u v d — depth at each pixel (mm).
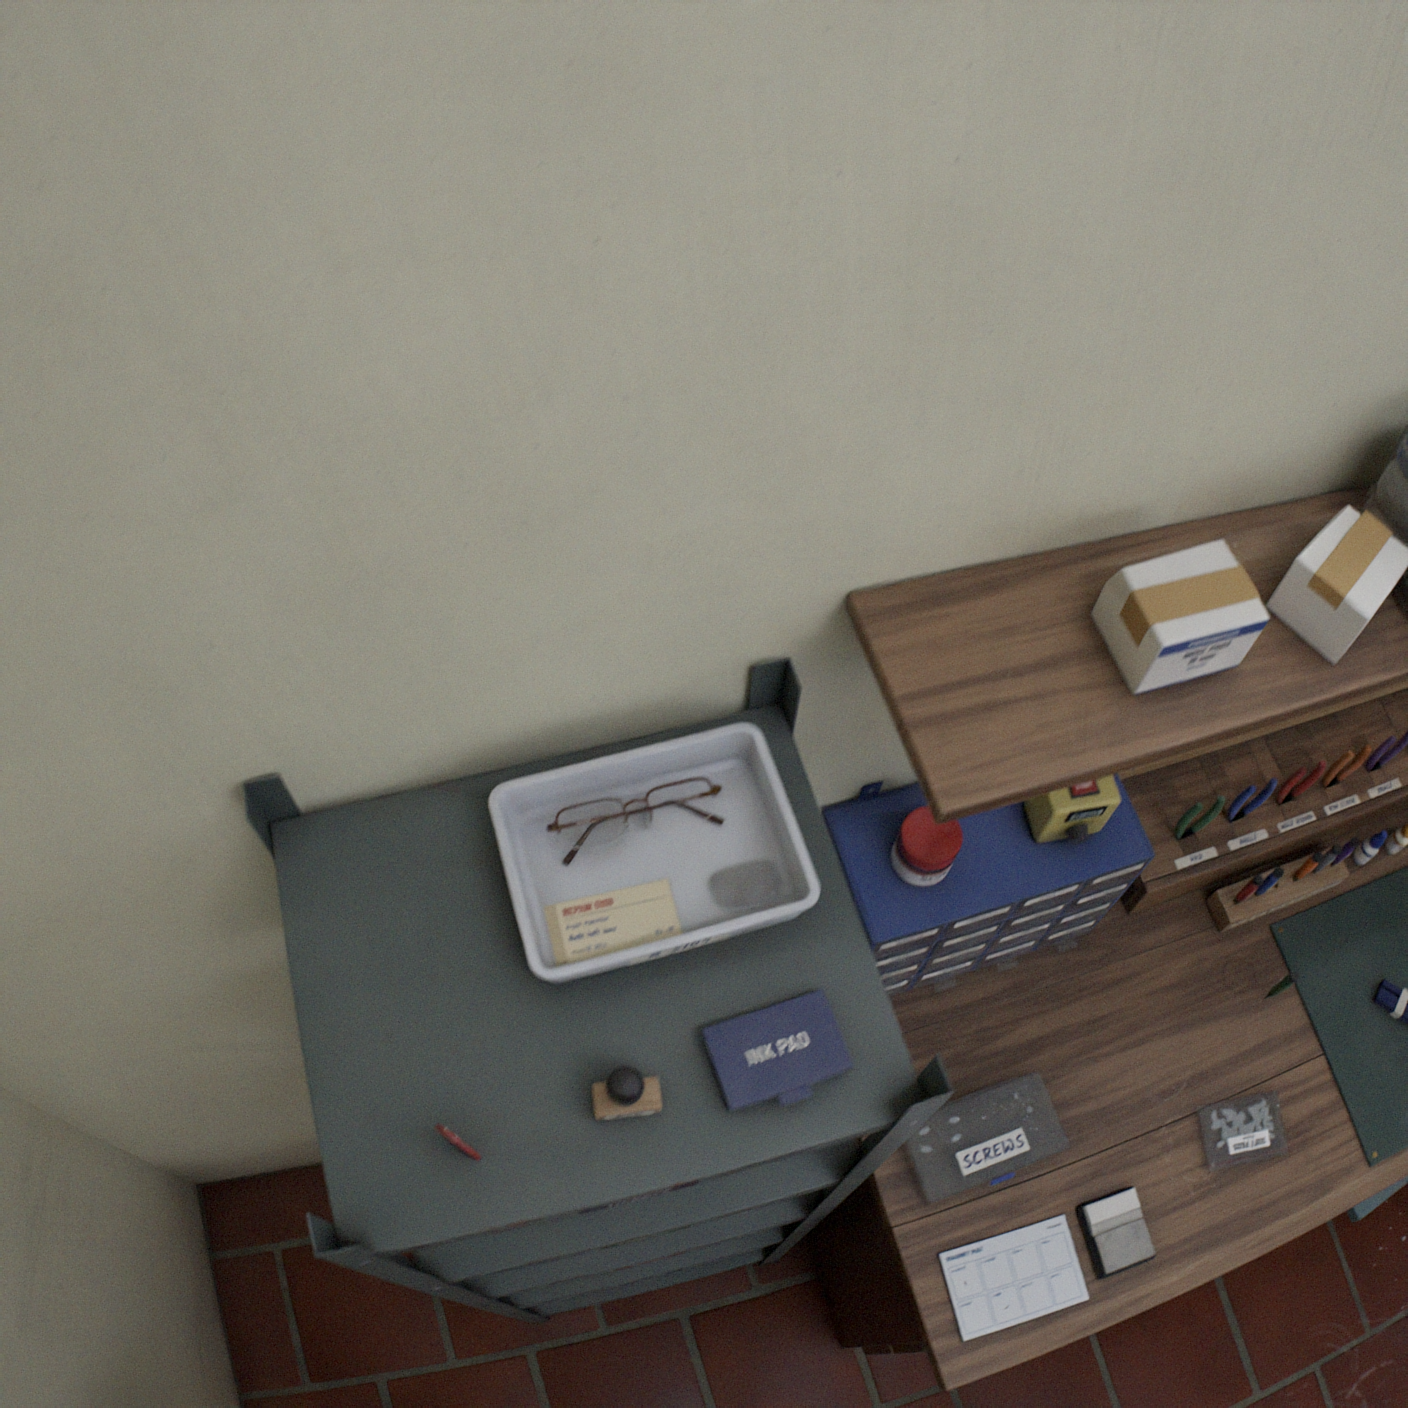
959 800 782
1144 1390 1720
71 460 559
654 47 468
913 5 477
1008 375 716
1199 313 708
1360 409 852
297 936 851
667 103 495
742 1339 1792
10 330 481
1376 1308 1764
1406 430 899
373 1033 814
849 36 485
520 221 529
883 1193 1187
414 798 914
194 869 949
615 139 504
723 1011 830
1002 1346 1095
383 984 834
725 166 533
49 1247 1248
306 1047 806
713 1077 805
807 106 514
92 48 384
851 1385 1748
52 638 665
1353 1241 1840
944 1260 1144
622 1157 773
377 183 488
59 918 956
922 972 1261
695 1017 828
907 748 816
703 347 631
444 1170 764
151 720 763
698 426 683
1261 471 891
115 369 523
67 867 889
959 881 1144
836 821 1176
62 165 423
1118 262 652
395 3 416
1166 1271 1131
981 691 827
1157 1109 1231
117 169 435
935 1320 1112
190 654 720
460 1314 1800
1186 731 813
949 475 788
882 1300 1386
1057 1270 1134
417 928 858
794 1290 1838
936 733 809
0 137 400
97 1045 1228
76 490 577
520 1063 807
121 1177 1569
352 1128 777
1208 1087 1243
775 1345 1787
